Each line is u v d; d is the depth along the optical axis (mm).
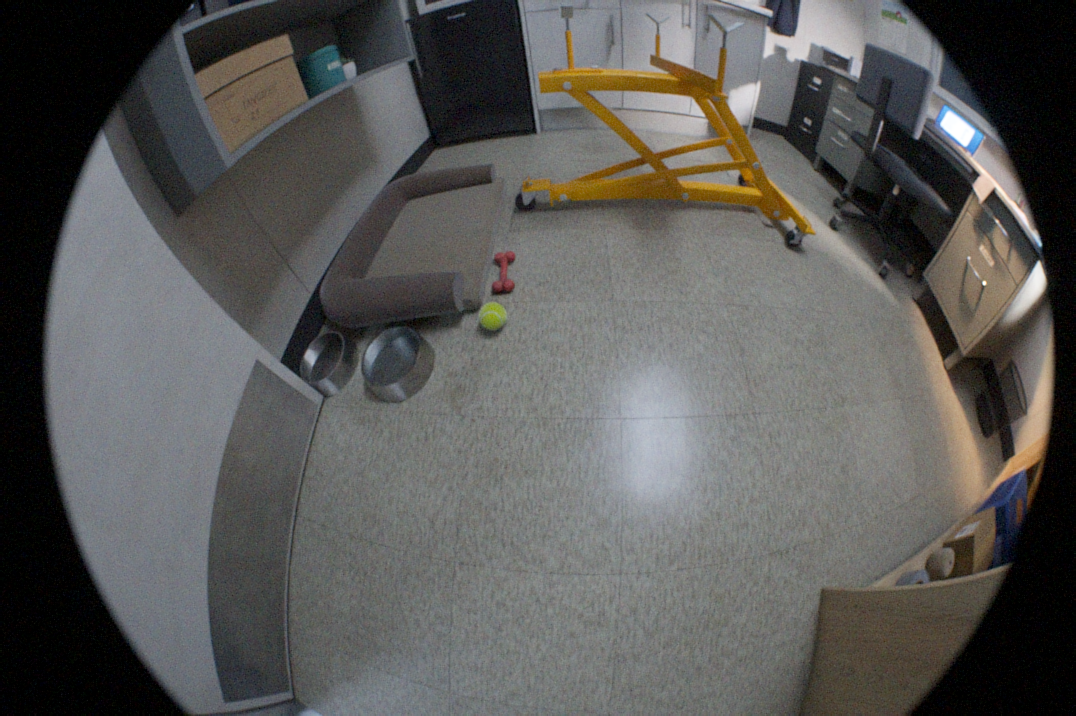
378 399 703
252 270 550
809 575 396
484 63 1045
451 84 1135
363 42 557
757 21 611
